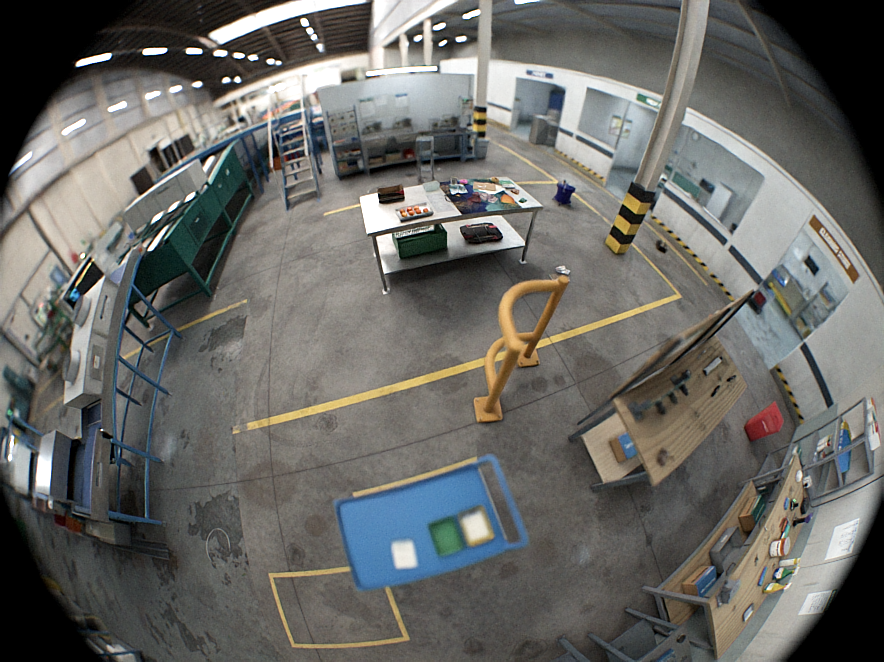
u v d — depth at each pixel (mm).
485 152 5695
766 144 2077
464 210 2565
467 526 1143
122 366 2469
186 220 2483
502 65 6270
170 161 4547
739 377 1469
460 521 1144
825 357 1151
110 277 1693
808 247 2051
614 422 1973
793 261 2679
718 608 501
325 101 3858
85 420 1066
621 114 4792
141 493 1524
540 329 2173
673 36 2161
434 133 5055
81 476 759
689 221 3461
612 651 790
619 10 2306
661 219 4105
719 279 3199
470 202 2663
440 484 1275
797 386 1750
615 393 1450
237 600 1202
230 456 1983
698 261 3567
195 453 1942
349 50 18430
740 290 2792
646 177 2644
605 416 1599
